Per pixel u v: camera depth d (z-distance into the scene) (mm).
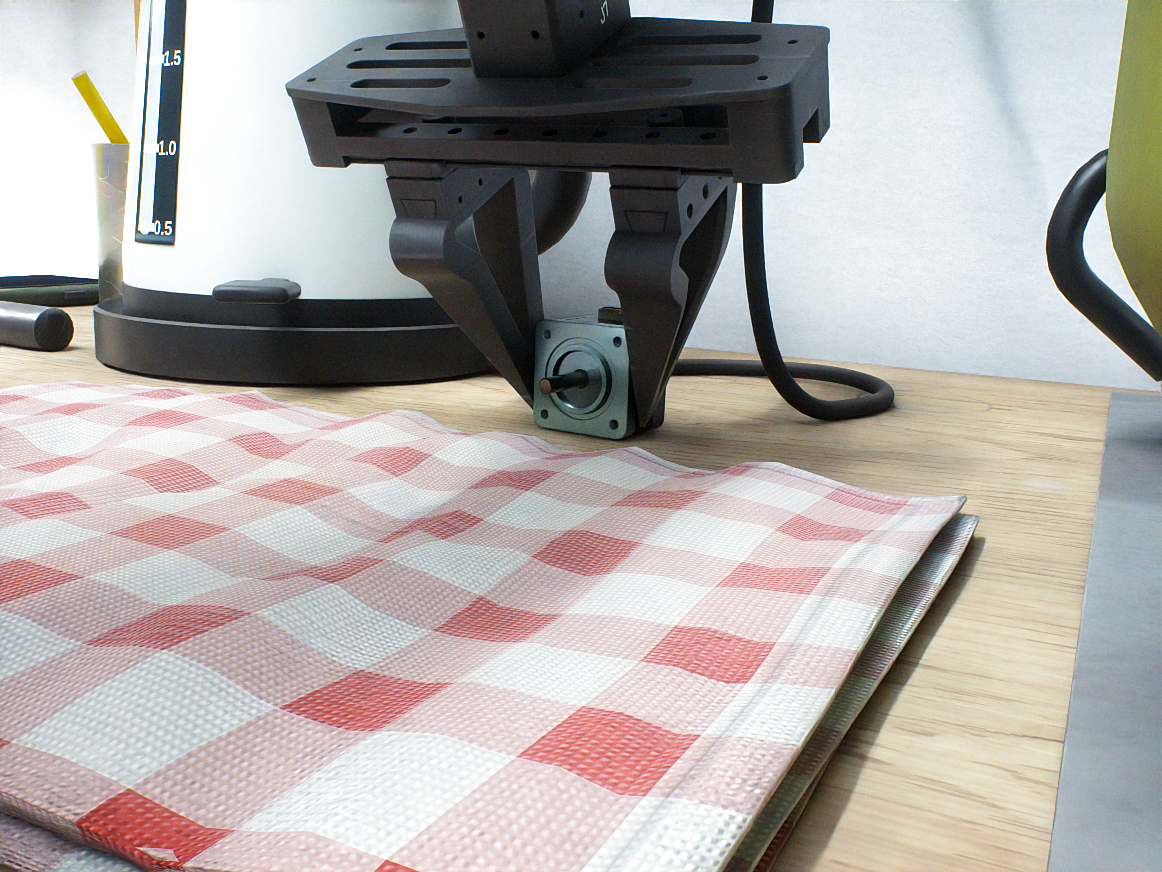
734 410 415
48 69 779
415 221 328
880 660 173
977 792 144
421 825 113
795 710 141
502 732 134
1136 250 145
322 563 205
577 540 212
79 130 775
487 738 132
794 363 493
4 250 829
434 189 319
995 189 526
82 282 698
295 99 323
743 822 114
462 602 185
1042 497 301
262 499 232
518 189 353
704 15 572
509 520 227
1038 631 202
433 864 107
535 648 164
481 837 111
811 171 562
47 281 695
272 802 122
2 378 423
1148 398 473
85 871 118
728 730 137
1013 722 165
